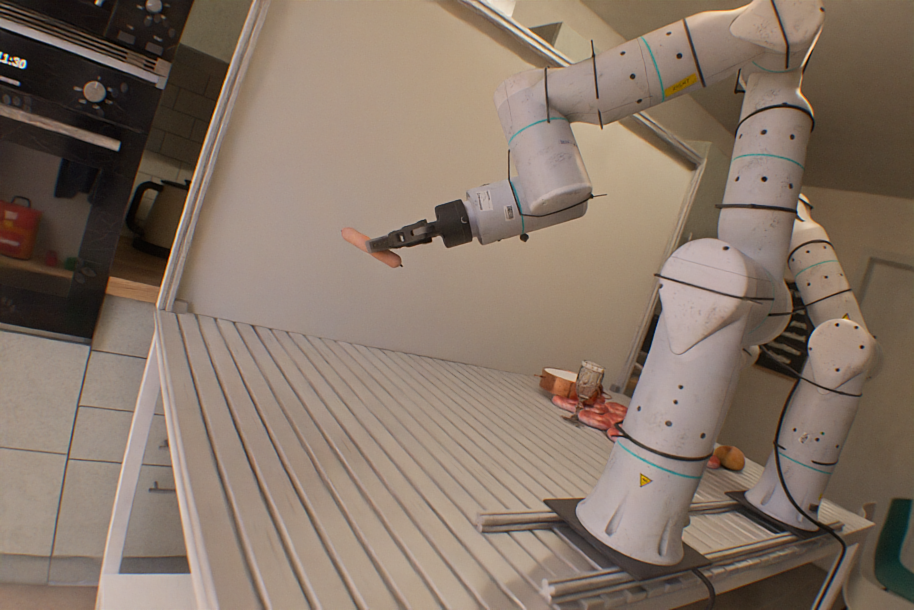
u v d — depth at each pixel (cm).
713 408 66.6
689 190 199.0
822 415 99.9
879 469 309.9
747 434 376.6
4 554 117.4
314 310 131.6
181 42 132.8
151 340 123.1
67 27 98.7
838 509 132.6
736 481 129.9
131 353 121.1
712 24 70.8
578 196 78.6
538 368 179.5
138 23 105.5
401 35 126.6
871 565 298.6
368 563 52.0
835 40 197.2
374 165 131.0
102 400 119.5
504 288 163.0
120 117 106.1
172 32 109.8
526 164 78.5
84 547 123.8
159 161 164.4
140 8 104.9
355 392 102.9
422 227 82.1
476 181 148.2
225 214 115.1
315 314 132.0
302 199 123.5
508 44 143.1
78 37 100.4
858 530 119.3
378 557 53.6
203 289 116.3
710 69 72.9
